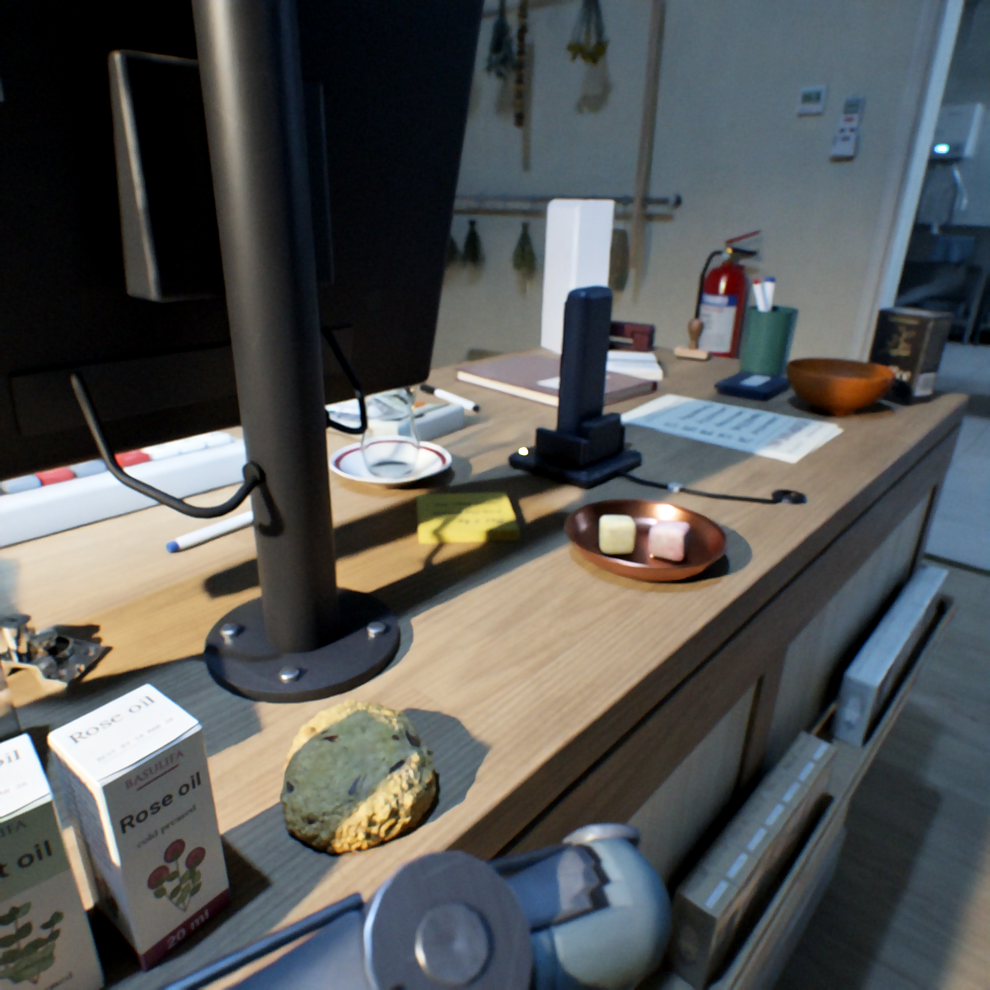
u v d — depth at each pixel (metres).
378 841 0.289
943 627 0.983
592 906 0.091
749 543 0.551
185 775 0.235
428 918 0.081
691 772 0.525
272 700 0.371
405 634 0.432
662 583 0.492
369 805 0.286
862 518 0.688
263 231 0.315
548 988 0.084
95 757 0.220
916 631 0.898
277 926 0.259
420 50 0.411
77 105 0.304
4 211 0.303
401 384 0.531
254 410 0.348
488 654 0.414
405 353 0.518
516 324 3.377
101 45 0.300
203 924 0.258
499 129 3.142
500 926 0.084
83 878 0.277
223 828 0.299
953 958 1.181
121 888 0.229
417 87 0.421
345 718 0.321
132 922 0.234
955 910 1.262
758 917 0.606
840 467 0.708
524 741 0.348
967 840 1.400
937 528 2.731
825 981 1.145
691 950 0.542
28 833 0.205
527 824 0.348
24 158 0.299
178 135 0.309
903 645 0.836
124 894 0.229
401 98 0.416
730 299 2.510
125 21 0.303
